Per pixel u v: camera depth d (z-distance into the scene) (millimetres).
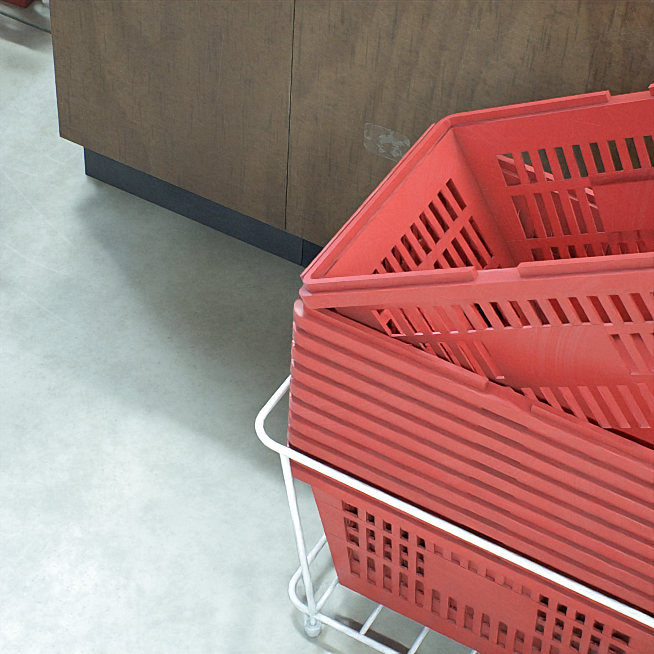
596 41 1704
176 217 2279
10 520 1899
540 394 1455
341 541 1738
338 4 1846
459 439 1489
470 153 1648
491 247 1659
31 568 1853
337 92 1928
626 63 1702
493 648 1739
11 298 2152
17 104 2436
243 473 1965
